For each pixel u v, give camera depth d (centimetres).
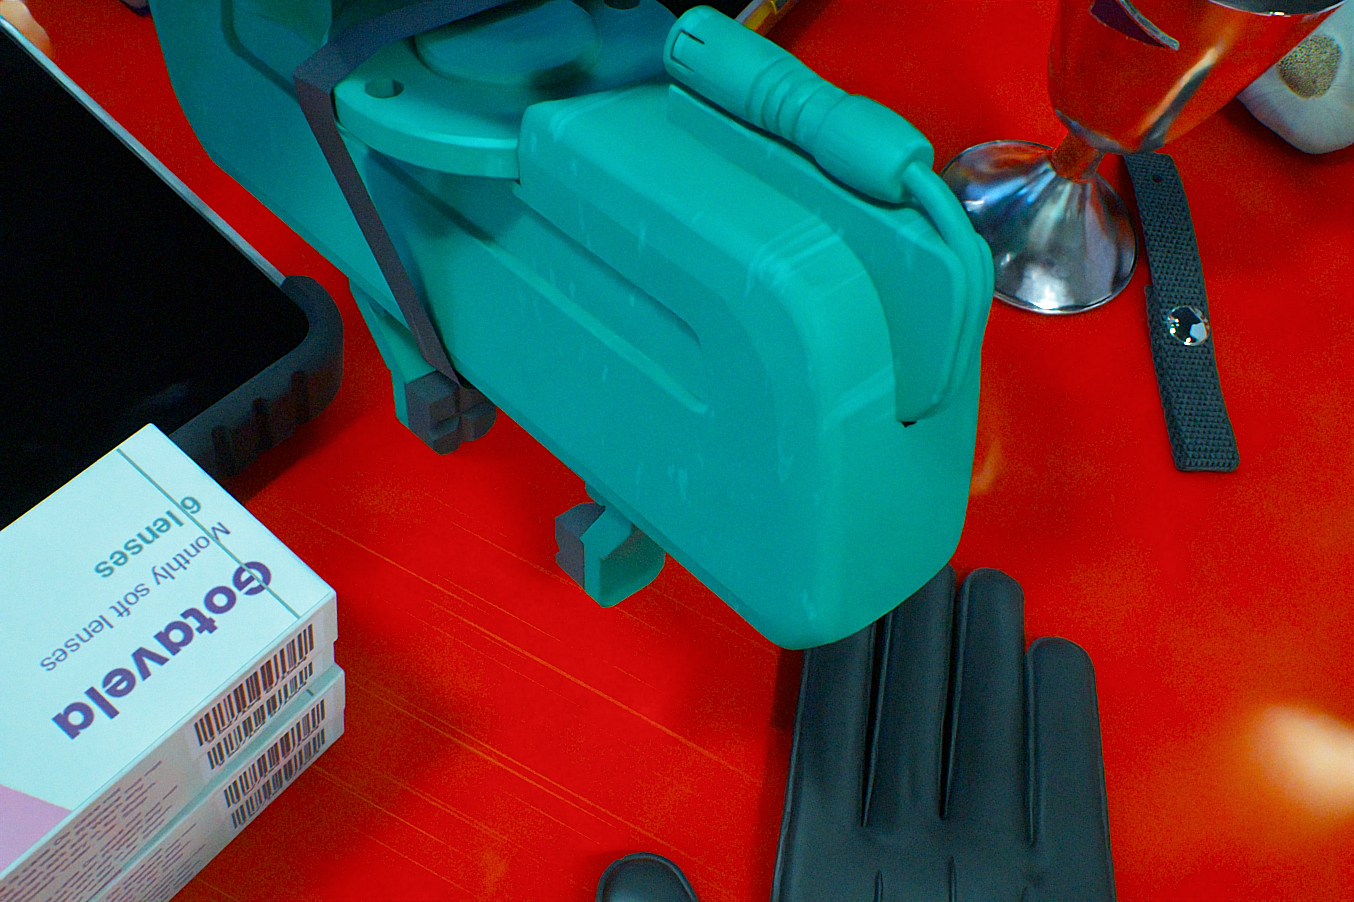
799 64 21.2
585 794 41.0
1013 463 48.8
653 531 26.2
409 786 40.3
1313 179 57.7
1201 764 44.9
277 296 42.9
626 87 23.7
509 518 44.6
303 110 25.9
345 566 42.9
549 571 44.0
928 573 25.2
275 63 29.9
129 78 49.7
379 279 30.1
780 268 20.8
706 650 43.7
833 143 20.3
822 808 40.7
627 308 24.1
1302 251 55.7
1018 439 49.3
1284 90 55.9
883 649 43.7
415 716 41.2
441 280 28.1
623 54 26.1
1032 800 42.2
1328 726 46.3
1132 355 51.9
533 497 45.1
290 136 30.3
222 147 33.2
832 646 43.1
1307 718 46.3
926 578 25.3
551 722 41.8
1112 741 44.7
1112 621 46.7
